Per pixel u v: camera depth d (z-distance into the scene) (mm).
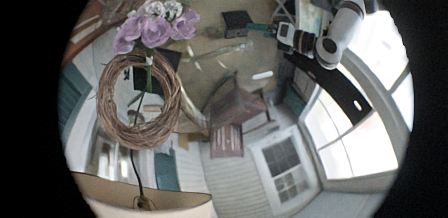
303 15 512
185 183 1079
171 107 304
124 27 65
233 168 1791
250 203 1285
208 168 1847
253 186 1512
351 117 599
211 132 1318
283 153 1800
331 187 772
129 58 191
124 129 158
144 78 345
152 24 121
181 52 364
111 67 135
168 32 149
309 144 1651
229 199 1397
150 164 680
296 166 1561
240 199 1377
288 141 1915
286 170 1579
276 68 1547
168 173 835
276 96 2142
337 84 708
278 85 1877
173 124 272
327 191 810
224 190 1530
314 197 965
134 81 326
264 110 1433
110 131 114
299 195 1161
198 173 1592
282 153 1806
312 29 625
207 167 1859
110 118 122
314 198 940
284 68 1535
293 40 184
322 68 835
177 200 216
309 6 425
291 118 2157
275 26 180
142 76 332
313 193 1026
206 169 1839
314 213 541
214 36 361
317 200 812
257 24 211
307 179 1309
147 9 88
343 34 89
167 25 145
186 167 1348
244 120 1587
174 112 282
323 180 1056
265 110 1443
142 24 88
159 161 817
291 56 1227
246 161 1840
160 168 757
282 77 1737
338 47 107
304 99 1628
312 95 1265
